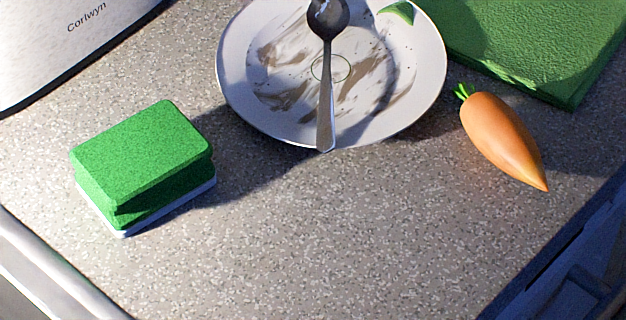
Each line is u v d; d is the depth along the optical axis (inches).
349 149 38.91
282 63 40.98
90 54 40.81
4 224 36.97
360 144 37.99
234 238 36.75
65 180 38.22
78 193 37.89
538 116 39.71
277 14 42.02
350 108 39.67
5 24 37.00
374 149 38.90
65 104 40.24
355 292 35.49
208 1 43.27
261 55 41.10
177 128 37.20
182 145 36.77
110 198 35.53
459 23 41.95
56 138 39.31
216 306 35.23
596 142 38.99
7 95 38.93
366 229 36.91
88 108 40.12
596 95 40.26
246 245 36.58
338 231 36.87
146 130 37.16
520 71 40.36
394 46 41.33
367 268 36.01
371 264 36.10
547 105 40.01
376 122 38.85
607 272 53.49
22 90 39.25
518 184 37.95
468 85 40.61
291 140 38.22
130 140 36.91
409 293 35.45
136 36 42.20
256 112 39.08
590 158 38.58
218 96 40.40
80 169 36.35
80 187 37.64
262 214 37.31
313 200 37.63
